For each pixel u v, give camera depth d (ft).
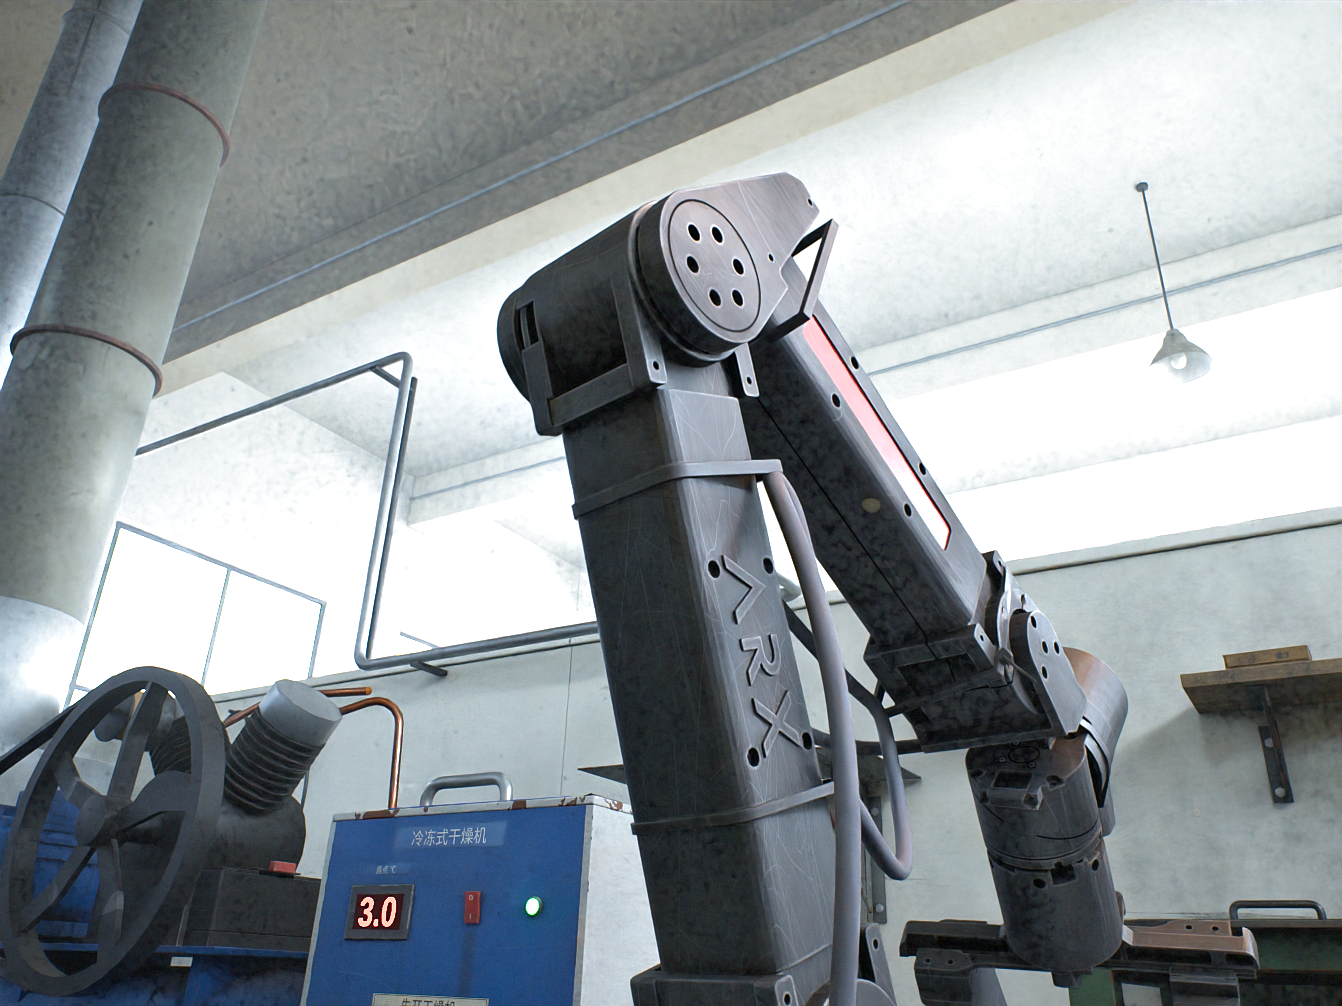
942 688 1.554
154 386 13.274
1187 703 6.234
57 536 11.479
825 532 1.500
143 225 13.243
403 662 9.470
